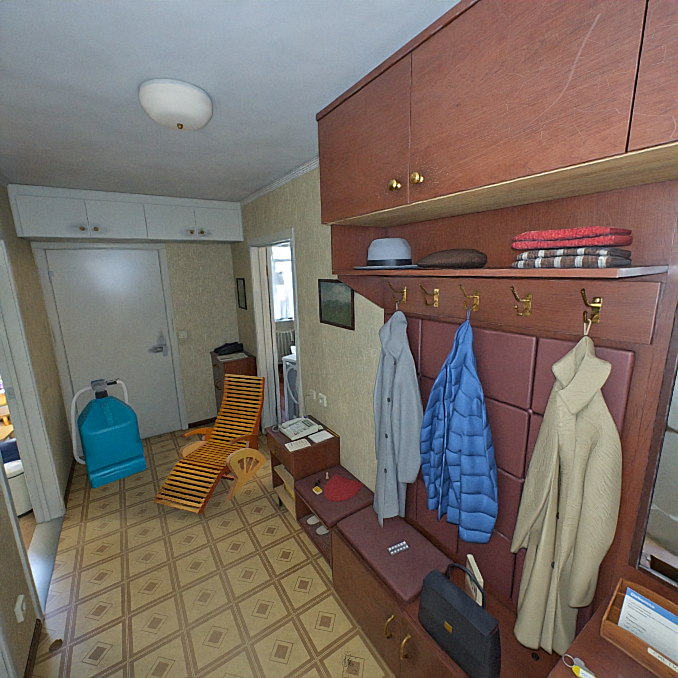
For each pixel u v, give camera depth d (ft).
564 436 3.087
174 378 12.347
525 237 2.847
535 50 2.244
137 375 11.669
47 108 4.480
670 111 1.761
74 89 4.033
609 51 1.931
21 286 8.018
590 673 2.752
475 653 3.573
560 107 2.169
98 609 6.049
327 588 6.333
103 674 5.069
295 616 5.840
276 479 8.466
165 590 6.376
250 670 5.072
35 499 8.034
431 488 4.710
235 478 9.138
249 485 9.401
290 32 3.151
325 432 7.768
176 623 5.775
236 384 10.673
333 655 5.240
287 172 7.779
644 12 1.794
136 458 10.127
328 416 7.991
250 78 3.896
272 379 12.040
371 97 3.596
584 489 3.071
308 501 6.627
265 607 6.008
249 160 6.846
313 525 7.187
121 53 3.391
